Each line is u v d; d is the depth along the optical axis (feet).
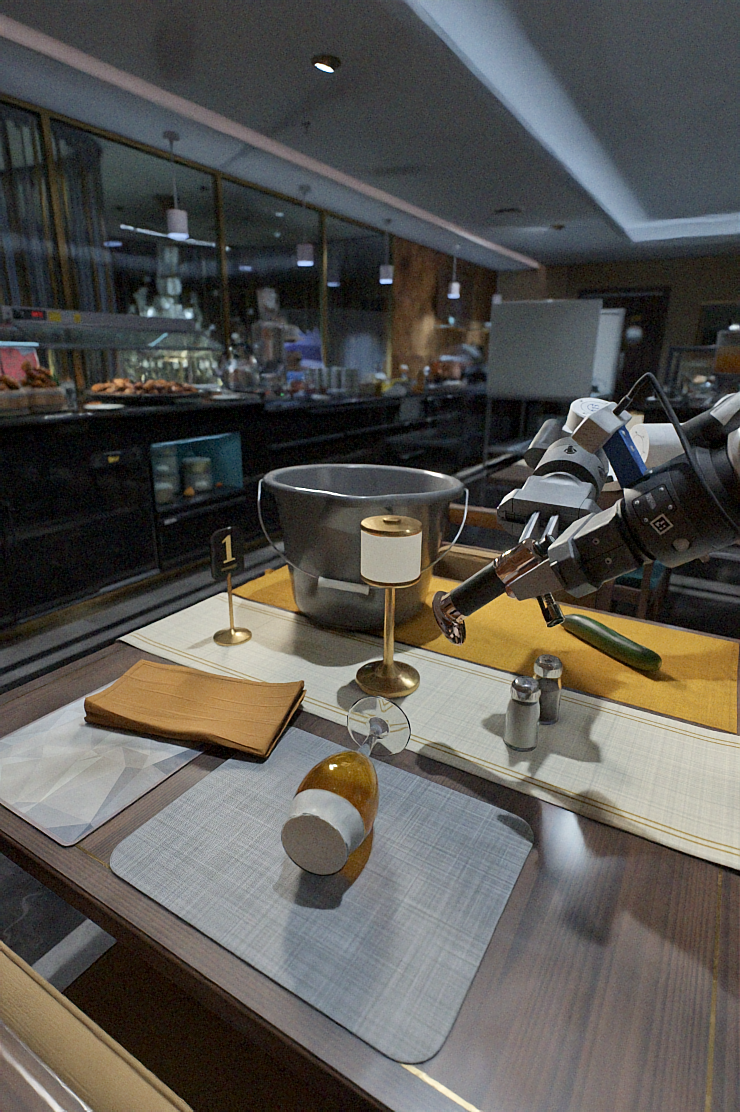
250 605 3.708
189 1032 2.196
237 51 8.306
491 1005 1.445
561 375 20.047
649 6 8.520
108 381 12.851
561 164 15.118
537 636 3.352
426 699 2.723
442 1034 1.377
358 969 1.520
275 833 1.947
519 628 3.447
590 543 1.782
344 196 15.446
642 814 2.050
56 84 9.178
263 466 12.423
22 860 1.902
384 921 1.649
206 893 1.728
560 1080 1.297
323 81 9.183
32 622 8.846
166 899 1.707
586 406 2.685
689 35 9.268
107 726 2.488
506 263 26.156
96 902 1.710
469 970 1.521
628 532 1.747
